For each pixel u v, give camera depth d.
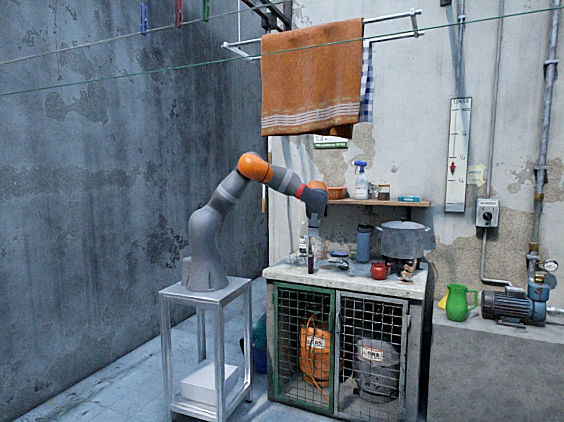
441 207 2.175
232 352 2.815
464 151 2.072
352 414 1.985
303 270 2.085
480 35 1.985
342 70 1.387
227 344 2.945
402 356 1.808
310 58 1.425
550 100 1.853
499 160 2.018
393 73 2.198
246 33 4.203
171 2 3.051
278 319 2.107
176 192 3.226
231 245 4.131
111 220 2.601
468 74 2.032
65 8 2.215
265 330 2.464
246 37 4.208
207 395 1.955
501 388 1.819
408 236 1.941
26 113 2.038
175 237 3.243
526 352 1.752
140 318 2.905
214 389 1.938
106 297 2.595
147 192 2.907
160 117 2.998
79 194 2.361
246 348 2.157
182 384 2.011
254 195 4.582
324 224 2.507
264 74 1.532
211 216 1.899
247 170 1.783
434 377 1.954
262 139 4.707
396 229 1.958
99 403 2.205
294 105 1.493
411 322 1.794
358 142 2.339
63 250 2.279
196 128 3.441
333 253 2.468
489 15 1.956
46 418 2.070
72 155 2.303
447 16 2.041
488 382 1.841
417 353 1.800
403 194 2.259
